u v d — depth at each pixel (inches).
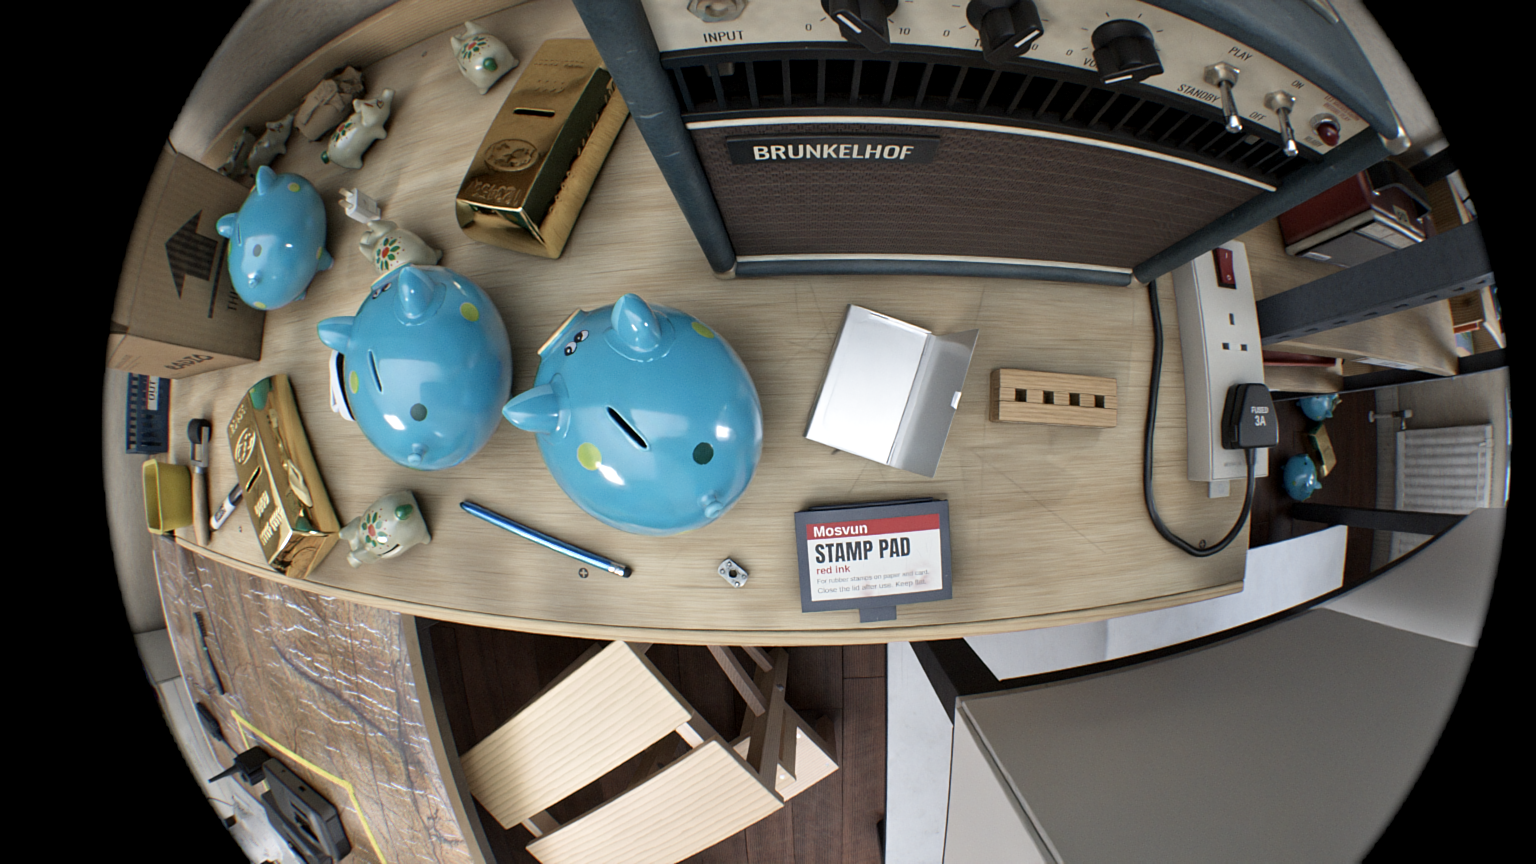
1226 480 14.69
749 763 29.04
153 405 30.09
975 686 20.01
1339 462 50.02
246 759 16.62
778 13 5.26
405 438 10.91
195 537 14.87
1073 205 10.25
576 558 14.55
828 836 48.93
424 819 19.64
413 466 11.74
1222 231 9.68
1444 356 15.75
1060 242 12.46
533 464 14.95
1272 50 3.60
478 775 24.94
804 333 15.04
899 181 9.78
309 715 19.82
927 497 14.41
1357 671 10.72
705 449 10.72
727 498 11.61
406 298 10.17
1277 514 49.87
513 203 12.78
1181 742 11.67
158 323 8.05
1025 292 15.06
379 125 14.60
